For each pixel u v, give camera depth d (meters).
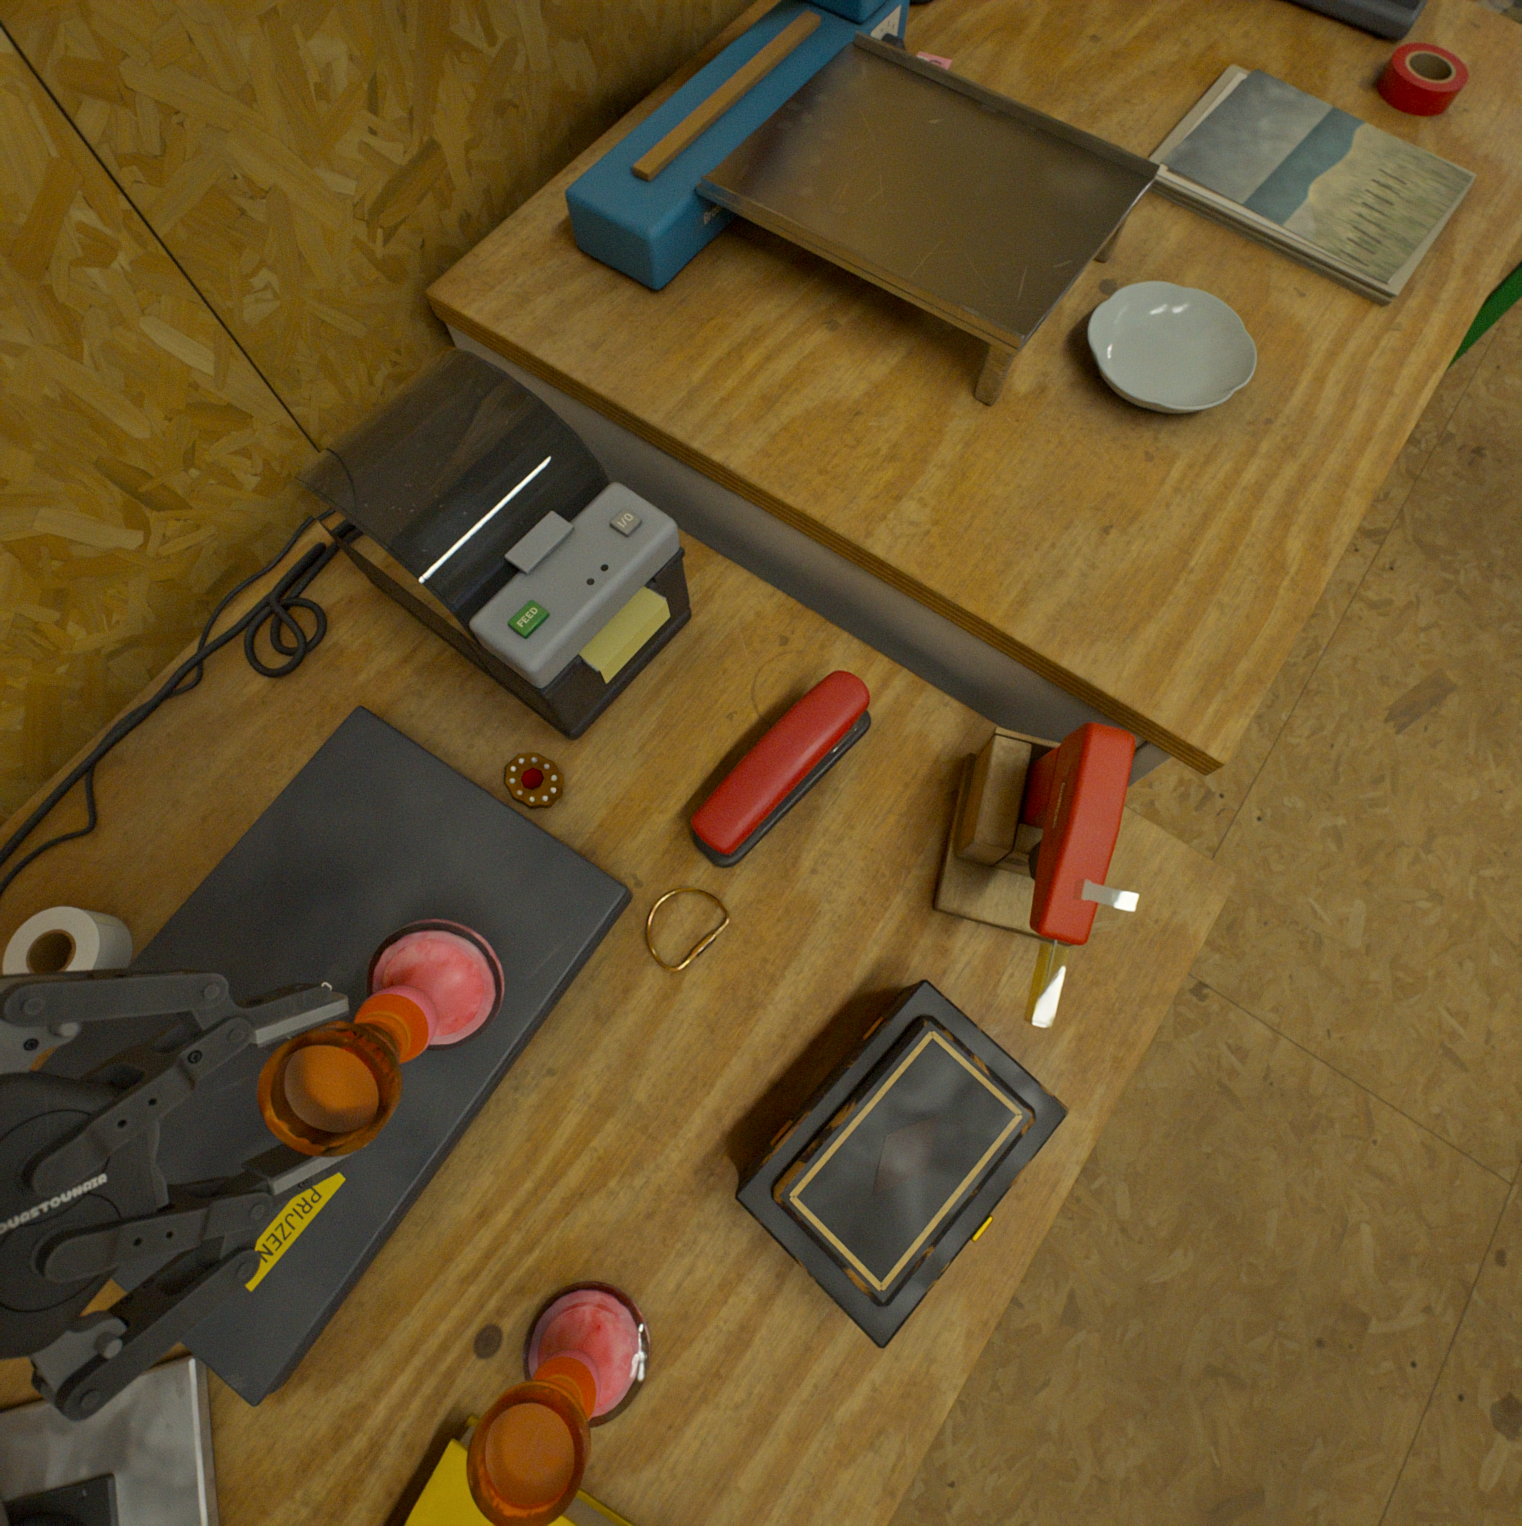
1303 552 0.508
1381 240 0.578
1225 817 1.346
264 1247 0.426
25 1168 0.221
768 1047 0.489
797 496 0.519
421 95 0.515
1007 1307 1.119
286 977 0.471
